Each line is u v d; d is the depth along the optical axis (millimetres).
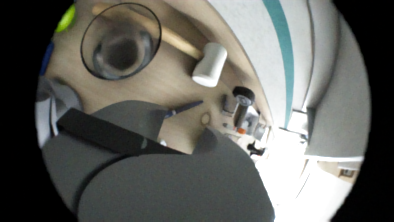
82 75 74
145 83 156
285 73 208
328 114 102
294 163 2822
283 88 271
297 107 311
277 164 3383
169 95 191
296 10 54
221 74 274
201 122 260
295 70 175
